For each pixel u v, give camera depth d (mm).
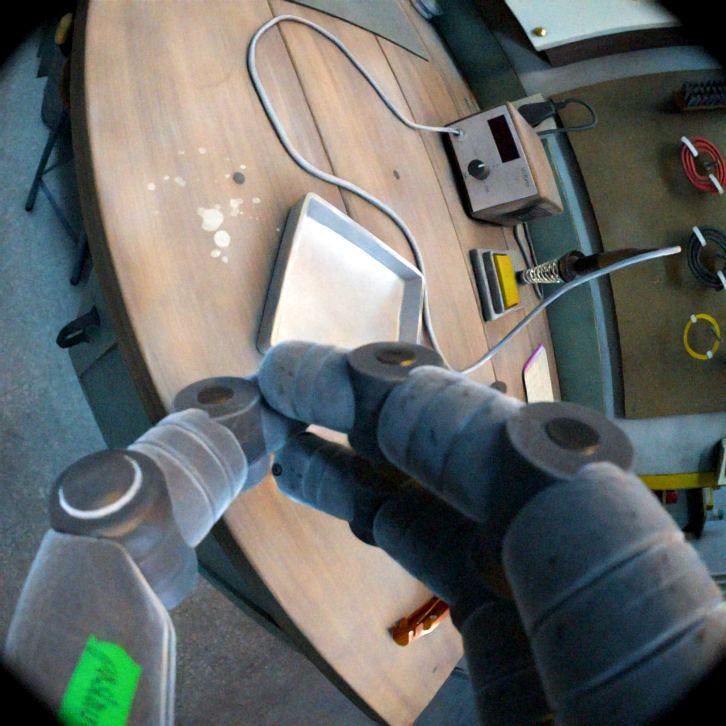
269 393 88
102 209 123
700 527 1210
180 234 152
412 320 259
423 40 399
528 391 469
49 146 446
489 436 56
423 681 264
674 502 1472
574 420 54
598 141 425
